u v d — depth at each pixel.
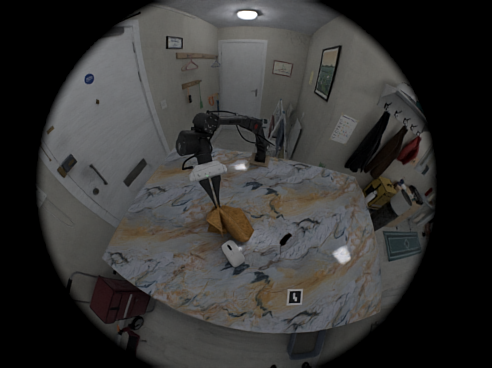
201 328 0.770
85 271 0.420
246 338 0.714
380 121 0.643
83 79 0.263
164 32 0.598
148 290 0.385
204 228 0.606
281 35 1.242
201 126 0.349
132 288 0.660
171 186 0.768
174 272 0.459
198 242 0.559
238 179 0.815
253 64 1.801
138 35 0.406
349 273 0.422
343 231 0.576
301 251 0.530
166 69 0.900
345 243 0.530
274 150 2.200
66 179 0.351
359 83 0.577
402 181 0.920
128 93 0.653
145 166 1.082
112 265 0.417
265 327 0.319
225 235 0.587
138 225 0.585
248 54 1.664
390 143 0.726
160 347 0.522
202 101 1.827
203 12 0.672
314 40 0.994
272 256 0.522
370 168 1.029
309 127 1.454
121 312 0.440
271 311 0.365
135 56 0.524
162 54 0.752
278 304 0.383
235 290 0.429
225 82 2.186
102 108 0.498
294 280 0.445
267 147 0.810
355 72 0.529
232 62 1.836
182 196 0.722
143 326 0.651
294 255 0.520
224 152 0.993
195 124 0.362
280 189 0.769
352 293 0.349
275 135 2.824
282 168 0.891
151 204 0.677
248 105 2.492
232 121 0.441
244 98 2.388
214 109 2.370
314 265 0.480
